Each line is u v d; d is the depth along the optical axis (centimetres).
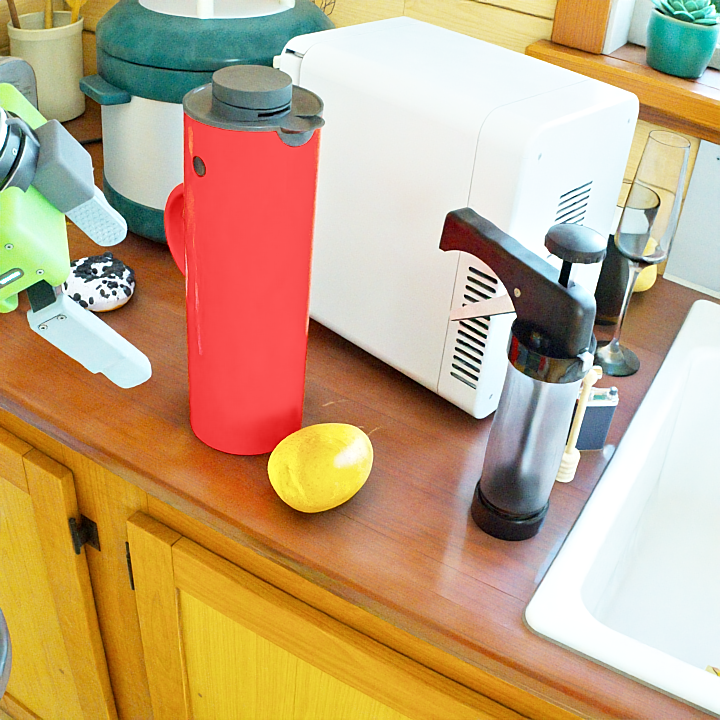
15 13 122.3
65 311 43.8
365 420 80.6
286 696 86.7
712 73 98.4
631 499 78.7
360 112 74.0
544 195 69.5
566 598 64.3
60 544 95.3
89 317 45.8
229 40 87.0
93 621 103.1
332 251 83.3
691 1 90.1
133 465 73.9
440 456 77.5
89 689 112.7
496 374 78.2
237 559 81.3
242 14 89.7
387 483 74.3
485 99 68.0
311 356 87.7
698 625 87.8
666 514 100.5
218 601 83.0
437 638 63.7
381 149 74.1
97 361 48.2
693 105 91.2
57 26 131.5
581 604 64.0
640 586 91.7
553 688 59.9
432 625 63.5
